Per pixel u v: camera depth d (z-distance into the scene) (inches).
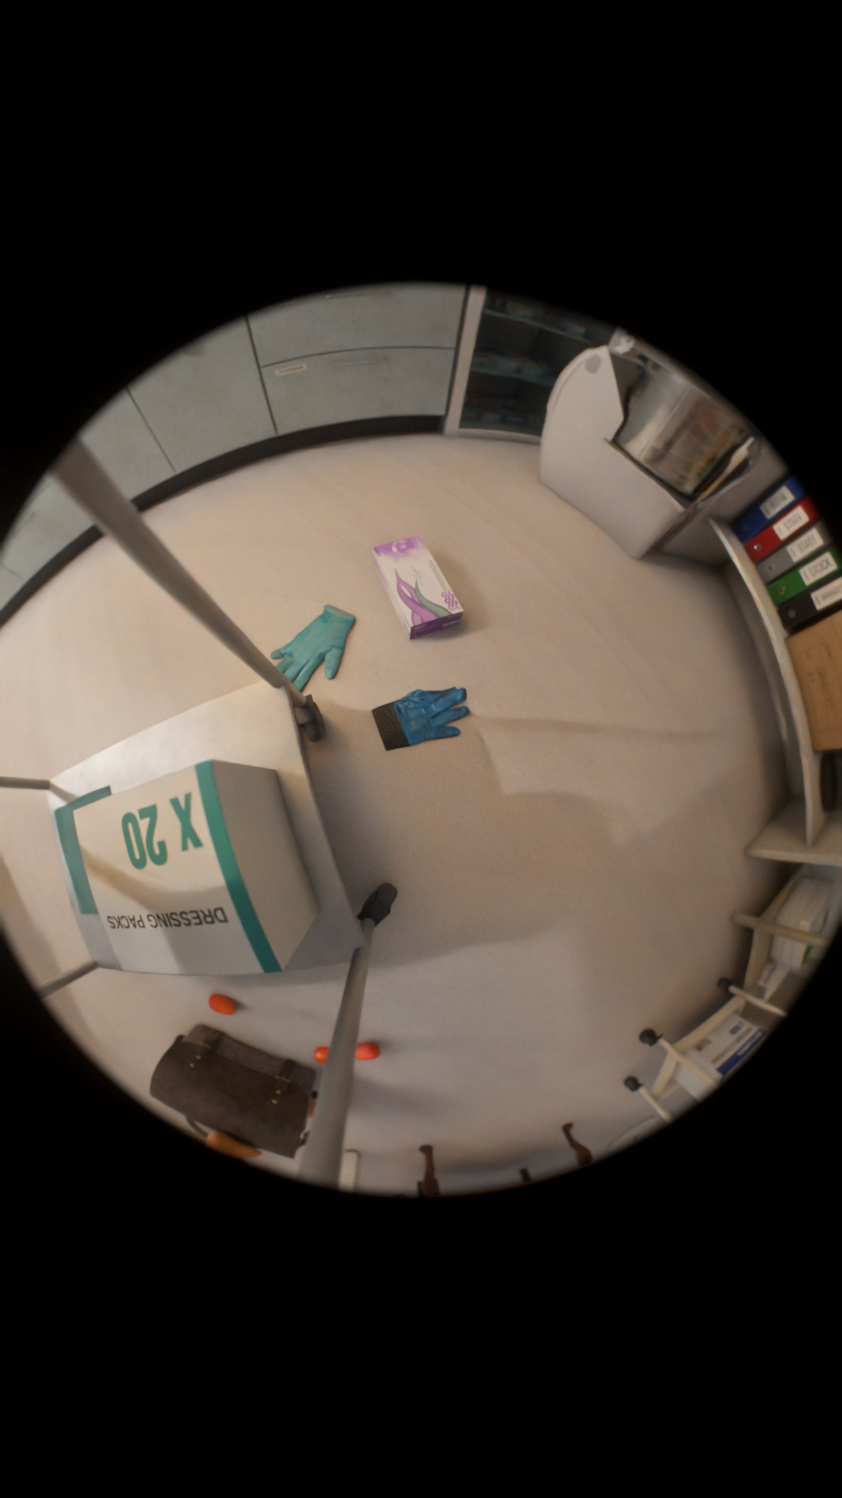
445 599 24.02
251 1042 18.48
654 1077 18.85
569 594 27.91
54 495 12.64
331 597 25.91
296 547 26.64
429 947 21.97
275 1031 19.14
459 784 24.19
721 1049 11.75
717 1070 9.36
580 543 29.49
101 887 7.61
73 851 12.61
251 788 11.59
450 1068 19.57
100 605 24.25
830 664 12.79
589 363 11.94
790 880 19.97
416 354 17.05
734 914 23.24
